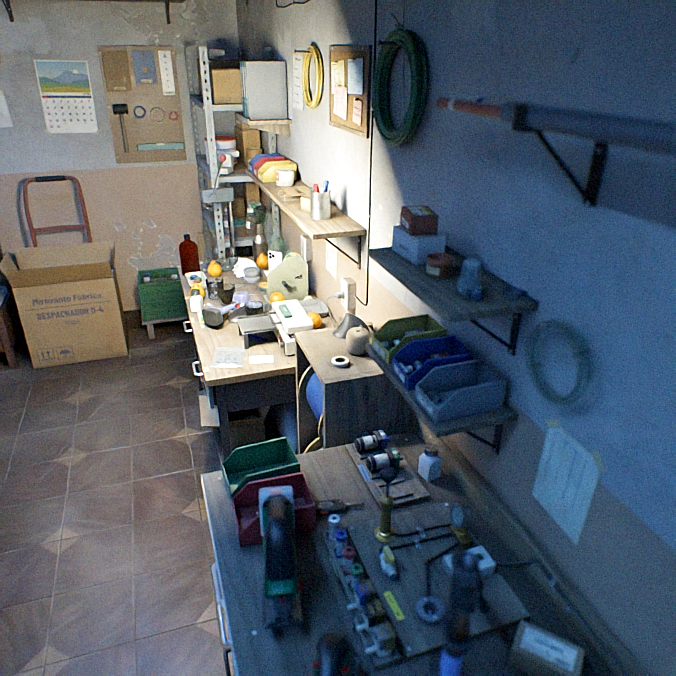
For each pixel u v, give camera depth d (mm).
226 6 3596
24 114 3506
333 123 2116
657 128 635
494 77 1165
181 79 3695
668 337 850
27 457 2869
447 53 1322
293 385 2154
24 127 3535
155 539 2390
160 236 4088
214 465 2821
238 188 4115
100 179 3800
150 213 3997
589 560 1095
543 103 1037
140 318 4306
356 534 1348
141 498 2608
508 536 1310
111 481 2711
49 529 2438
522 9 1055
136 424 3124
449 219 1422
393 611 1162
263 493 1250
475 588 849
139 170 3853
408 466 1574
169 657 1925
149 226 4032
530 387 1198
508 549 1319
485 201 1259
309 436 2133
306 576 1258
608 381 980
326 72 2146
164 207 4009
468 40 1234
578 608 1101
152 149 3783
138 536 2404
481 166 1255
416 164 1550
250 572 1267
